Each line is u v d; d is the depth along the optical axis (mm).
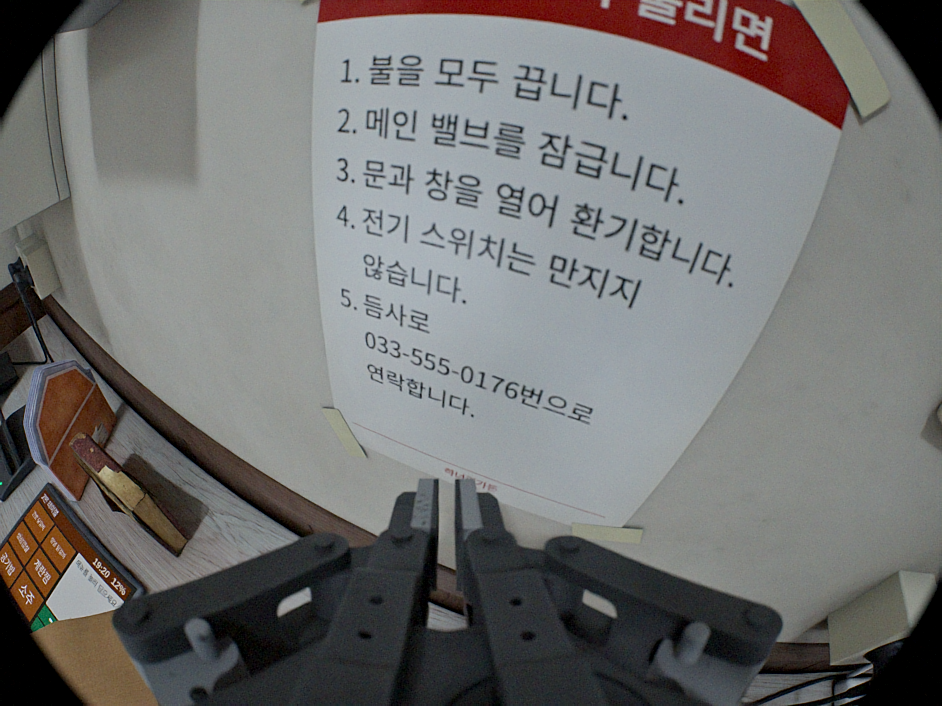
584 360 119
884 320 70
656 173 82
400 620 52
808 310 82
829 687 191
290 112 106
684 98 69
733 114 65
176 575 271
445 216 109
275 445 245
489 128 90
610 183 88
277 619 61
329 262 134
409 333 139
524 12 69
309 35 88
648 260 95
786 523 125
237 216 140
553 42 72
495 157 94
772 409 103
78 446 252
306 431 213
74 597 191
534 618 53
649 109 74
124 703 133
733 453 118
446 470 179
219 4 85
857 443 93
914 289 60
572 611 79
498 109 87
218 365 217
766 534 133
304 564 71
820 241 72
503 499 177
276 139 113
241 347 192
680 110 71
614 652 64
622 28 64
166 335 232
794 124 59
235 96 107
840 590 136
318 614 76
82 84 127
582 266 103
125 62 109
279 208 130
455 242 113
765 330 92
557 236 101
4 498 223
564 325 115
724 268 87
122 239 193
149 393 326
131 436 380
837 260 71
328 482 243
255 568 66
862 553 115
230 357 204
